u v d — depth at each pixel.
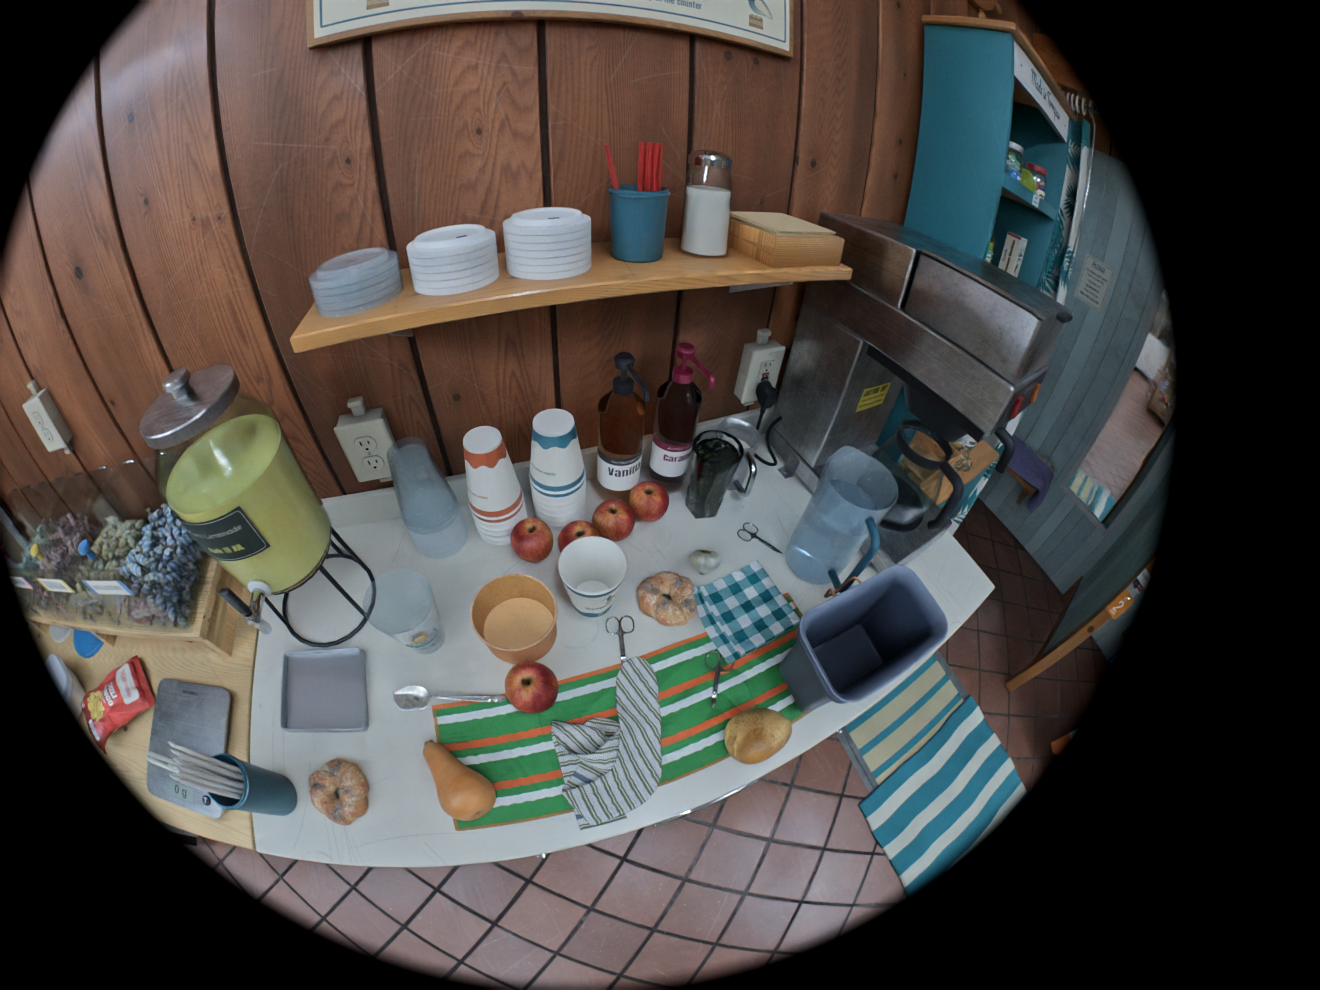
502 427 0.678
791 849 0.642
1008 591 1.178
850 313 0.558
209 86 0.260
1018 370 0.302
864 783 0.762
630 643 0.521
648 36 0.389
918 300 0.432
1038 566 1.214
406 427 0.623
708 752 0.381
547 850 0.285
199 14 0.192
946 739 0.767
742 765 0.360
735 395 0.800
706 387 0.762
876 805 0.672
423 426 0.631
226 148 0.316
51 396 0.328
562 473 0.611
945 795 0.588
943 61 0.391
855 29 0.407
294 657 0.458
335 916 0.394
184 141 0.283
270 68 0.284
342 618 0.531
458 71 0.367
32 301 0.242
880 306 0.497
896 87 0.482
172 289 0.375
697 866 0.658
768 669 0.464
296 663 0.451
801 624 0.391
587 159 0.474
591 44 0.384
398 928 0.423
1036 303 0.286
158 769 0.223
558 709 0.443
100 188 0.246
